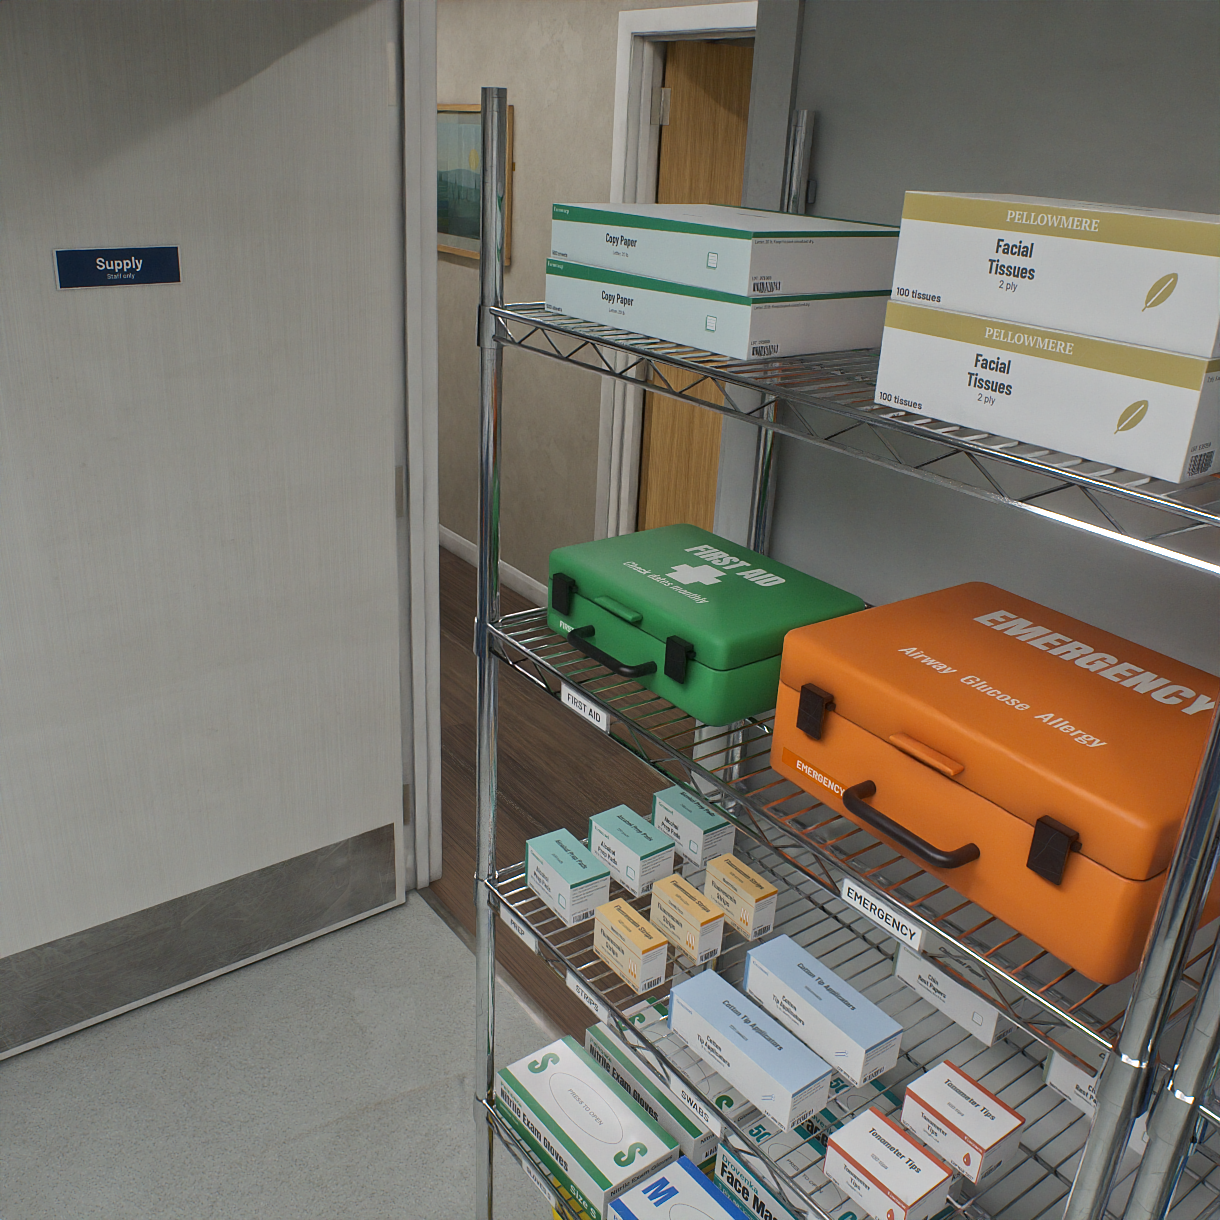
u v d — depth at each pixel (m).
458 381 4.752
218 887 2.422
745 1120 1.457
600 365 3.936
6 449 1.878
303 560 2.295
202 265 1.979
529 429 4.380
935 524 1.278
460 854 2.986
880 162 1.242
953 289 0.728
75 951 2.259
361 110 2.062
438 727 2.719
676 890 1.285
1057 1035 1.273
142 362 1.970
